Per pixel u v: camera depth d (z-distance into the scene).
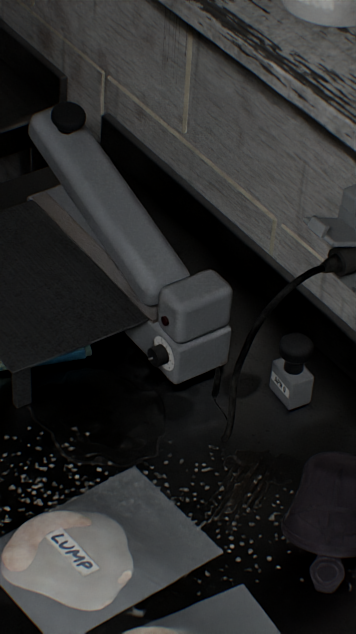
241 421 1.815
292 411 1.833
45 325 1.819
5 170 2.587
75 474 1.734
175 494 1.719
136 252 1.820
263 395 1.851
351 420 1.826
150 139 2.133
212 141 1.996
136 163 2.152
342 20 1.393
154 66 2.053
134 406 1.824
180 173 2.096
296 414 1.829
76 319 1.831
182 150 2.070
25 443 1.766
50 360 1.854
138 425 1.800
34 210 1.991
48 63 2.290
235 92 1.909
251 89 1.877
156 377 1.865
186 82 2.001
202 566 1.641
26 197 2.129
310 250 1.895
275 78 1.346
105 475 1.735
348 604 1.611
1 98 2.332
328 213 1.831
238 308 1.972
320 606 1.607
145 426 1.799
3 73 2.376
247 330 1.941
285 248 1.940
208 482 1.736
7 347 1.786
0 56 2.407
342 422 1.823
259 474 1.750
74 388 1.842
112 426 1.796
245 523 1.692
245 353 1.714
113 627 1.570
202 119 1.998
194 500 1.714
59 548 1.614
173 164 2.103
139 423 1.803
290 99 1.338
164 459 1.760
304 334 1.935
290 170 1.867
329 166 1.795
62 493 1.710
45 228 1.963
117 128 2.166
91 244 1.943
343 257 1.686
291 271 1.947
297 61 1.350
